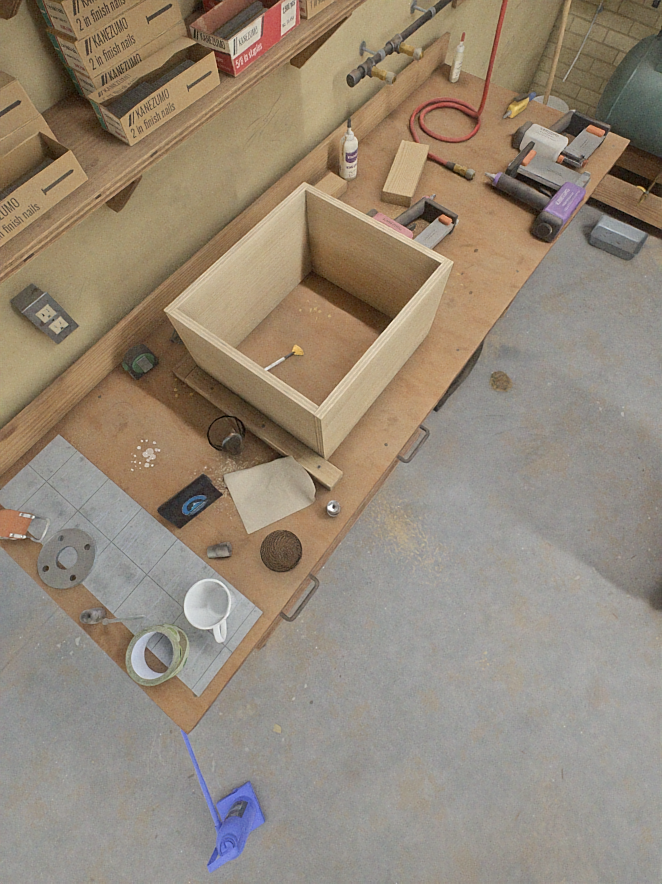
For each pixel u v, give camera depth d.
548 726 1.502
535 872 1.359
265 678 1.566
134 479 0.934
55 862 1.378
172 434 0.971
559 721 1.507
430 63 1.391
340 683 1.558
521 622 1.625
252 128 1.006
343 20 0.815
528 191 1.165
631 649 1.587
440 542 1.737
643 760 1.463
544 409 1.946
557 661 1.576
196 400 1.001
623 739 1.486
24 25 0.572
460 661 1.580
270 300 1.056
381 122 1.354
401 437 0.962
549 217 1.109
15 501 0.917
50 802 1.437
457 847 1.384
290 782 1.451
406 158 1.237
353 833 1.400
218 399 0.959
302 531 0.889
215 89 0.665
